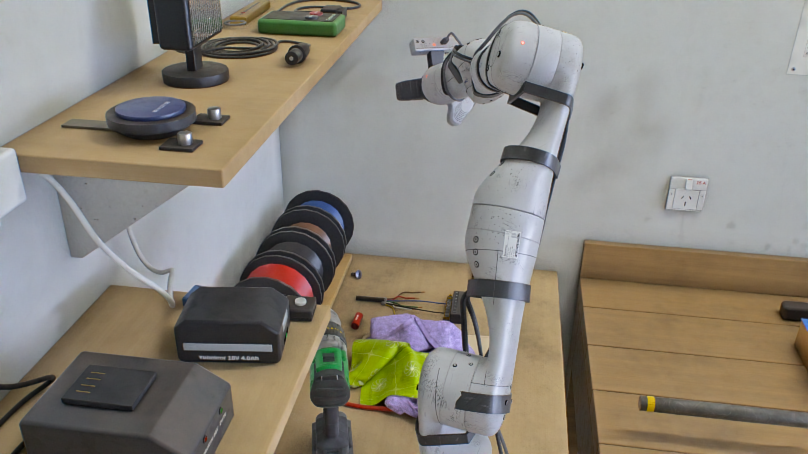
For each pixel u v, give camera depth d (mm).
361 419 1285
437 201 1706
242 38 1149
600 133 1580
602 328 1540
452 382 880
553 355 1456
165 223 1148
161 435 668
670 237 1666
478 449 944
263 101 901
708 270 1665
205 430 701
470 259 915
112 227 871
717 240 1654
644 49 1489
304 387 1356
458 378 880
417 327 1418
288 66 1041
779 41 1447
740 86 1496
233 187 1426
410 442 1238
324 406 1035
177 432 680
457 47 1282
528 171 899
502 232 888
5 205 725
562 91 915
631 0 1451
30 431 677
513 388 1366
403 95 1441
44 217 841
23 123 791
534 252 908
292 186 1741
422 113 1615
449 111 1414
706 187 1593
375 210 1739
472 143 1630
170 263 1177
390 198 1719
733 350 1482
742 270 1653
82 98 896
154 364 750
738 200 1605
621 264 1688
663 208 1637
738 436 1266
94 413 685
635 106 1544
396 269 1735
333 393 1027
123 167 728
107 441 668
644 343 1497
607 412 1313
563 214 1677
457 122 1410
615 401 1339
